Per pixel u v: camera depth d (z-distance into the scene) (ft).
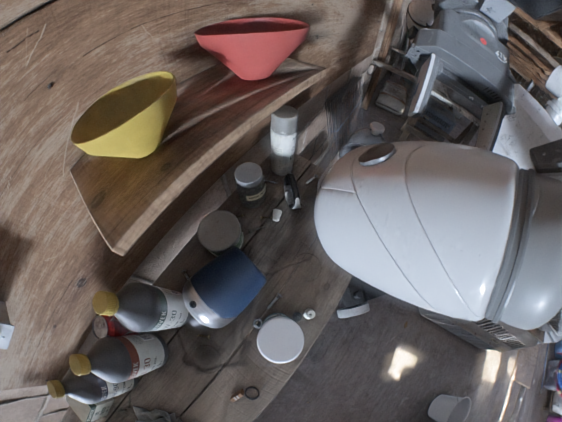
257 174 1.403
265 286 1.371
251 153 2.150
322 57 1.817
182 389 0.978
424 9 0.483
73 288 0.738
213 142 0.551
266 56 0.583
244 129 0.615
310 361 3.192
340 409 2.625
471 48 0.227
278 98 0.675
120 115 0.515
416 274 0.317
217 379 1.039
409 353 3.078
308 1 1.024
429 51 0.313
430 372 2.745
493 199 0.192
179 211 1.359
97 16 0.268
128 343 0.789
